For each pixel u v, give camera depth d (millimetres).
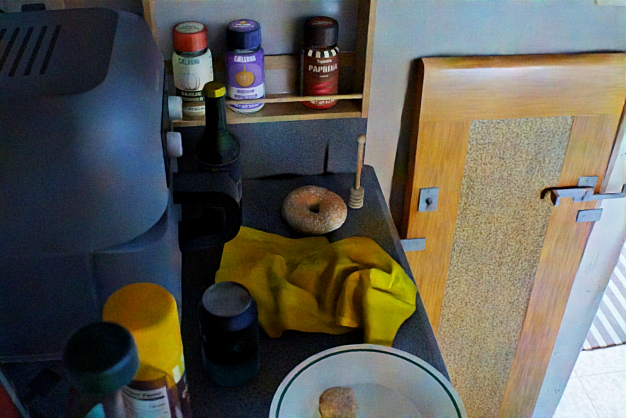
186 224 785
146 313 502
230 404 677
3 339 668
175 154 658
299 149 958
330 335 751
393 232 891
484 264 1091
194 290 802
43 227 586
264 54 888
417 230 1035
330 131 947
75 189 566
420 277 1087
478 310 1146
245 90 855
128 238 618
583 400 1770
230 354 655
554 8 897
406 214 1032
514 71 910
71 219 585
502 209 1035
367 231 892
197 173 750
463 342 1184
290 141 948
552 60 914
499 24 902
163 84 688
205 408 672
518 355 1220
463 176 993
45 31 649
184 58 825
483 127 953
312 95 874
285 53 891
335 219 879
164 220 648
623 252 2235
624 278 2136
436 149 962
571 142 984
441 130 946
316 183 973
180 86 847
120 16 680
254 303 657
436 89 911
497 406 1295
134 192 598
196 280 816
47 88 565
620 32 930
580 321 1277
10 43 629
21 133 539
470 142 963
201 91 850
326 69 852
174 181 735
